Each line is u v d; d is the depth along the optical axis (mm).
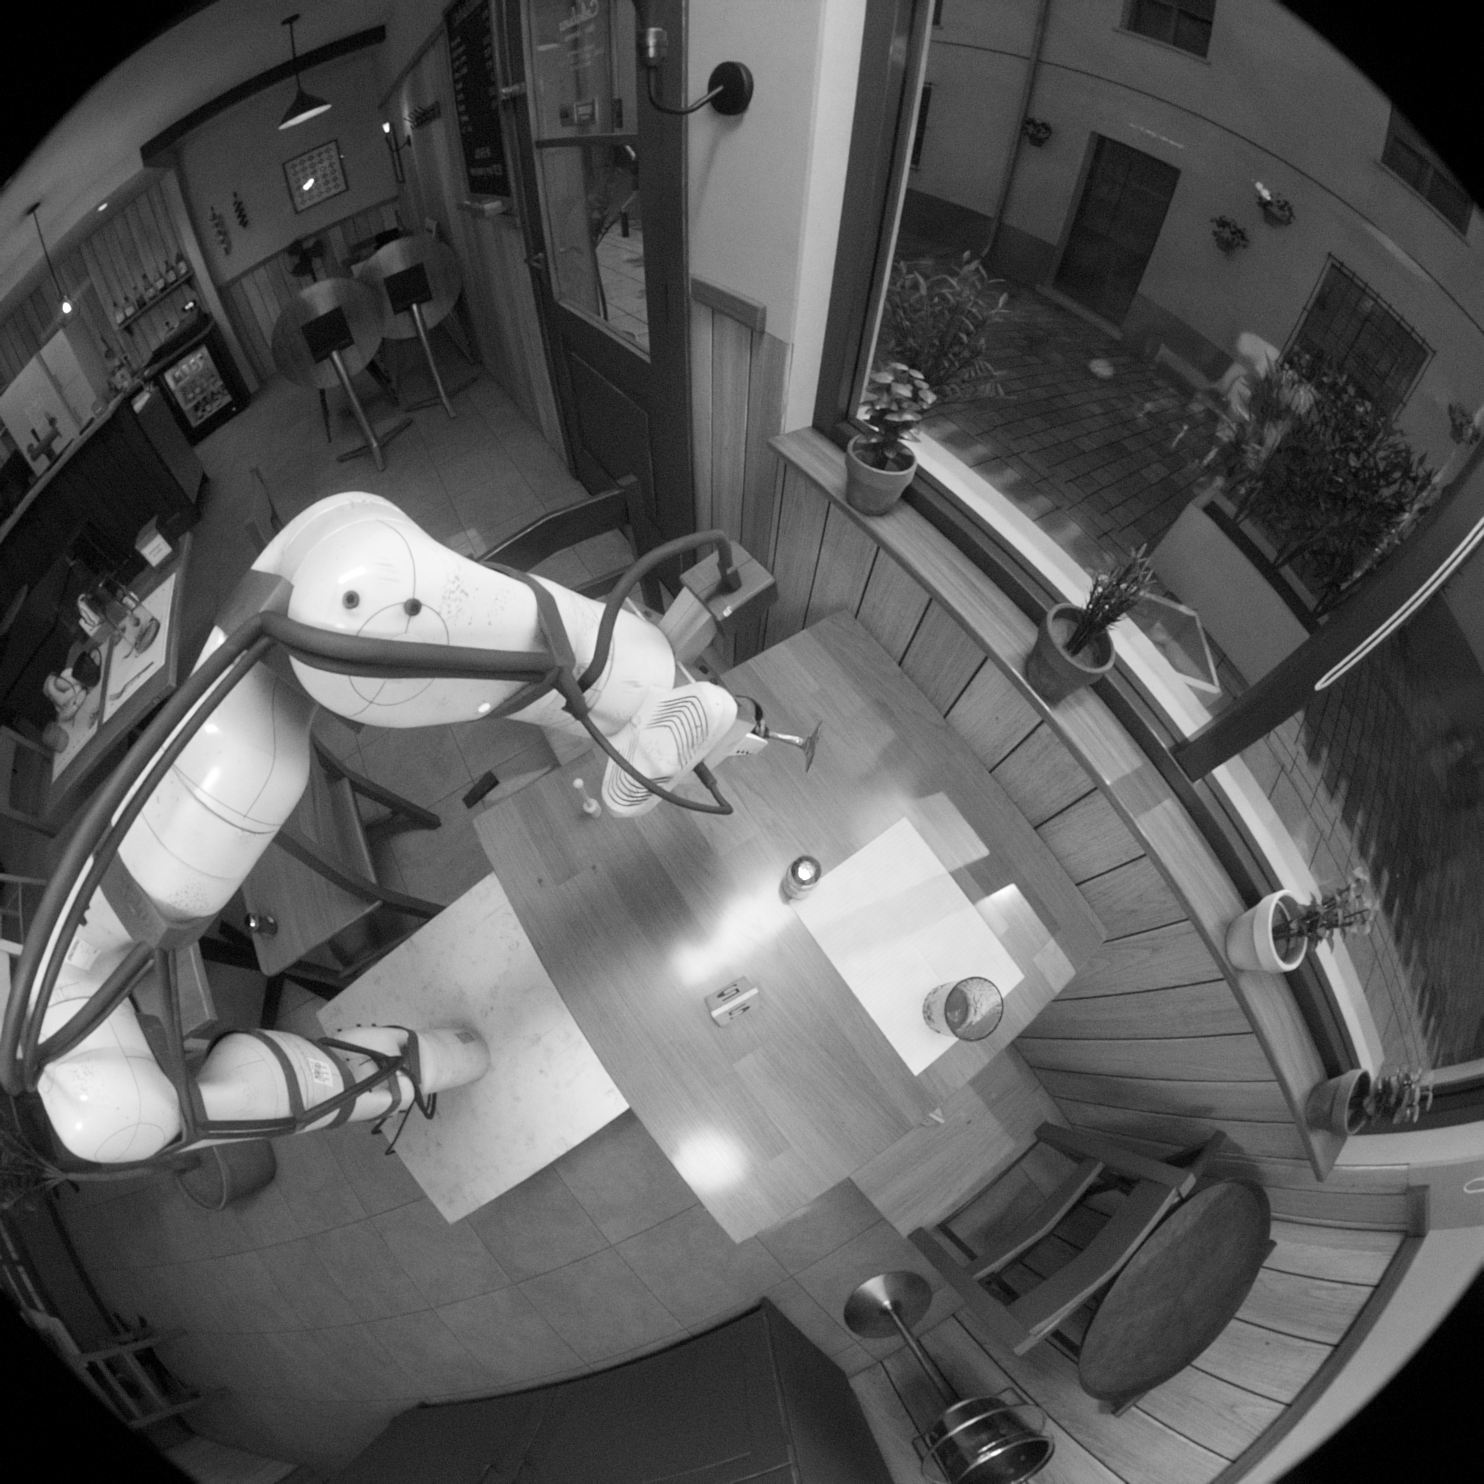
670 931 703
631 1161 1130
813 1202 1089
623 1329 885
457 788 1552
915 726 845
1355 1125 284
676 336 933
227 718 139
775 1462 324
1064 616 630
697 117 489
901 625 897
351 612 137
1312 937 380
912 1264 989
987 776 811
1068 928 707
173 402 2226
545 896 716
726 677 872
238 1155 817
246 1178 798
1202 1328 299
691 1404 548
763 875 740
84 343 1236
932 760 820
